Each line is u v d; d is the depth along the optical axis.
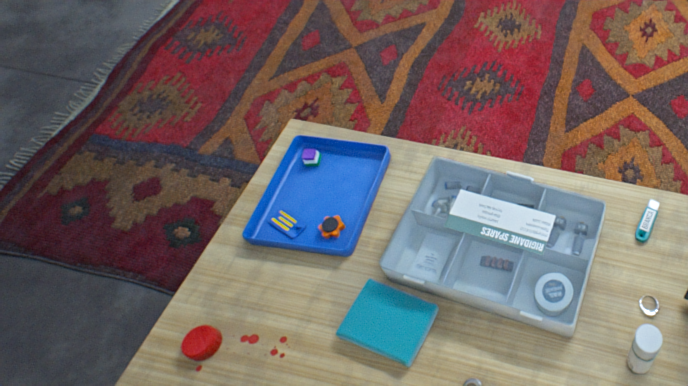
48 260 1.487
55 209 1.572
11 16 2.013
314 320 0.644
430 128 1.710
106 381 1.322
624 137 1.680
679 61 1.858
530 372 0.608
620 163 1.627
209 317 0.649
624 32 1.938
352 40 1.929
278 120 1.737
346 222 0.710
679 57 1.868
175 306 0.658
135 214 1.556
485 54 1.887
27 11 2.027
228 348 0.629
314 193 0.736
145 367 0.621
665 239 0.694
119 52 1.913
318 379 0.609
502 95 1.784
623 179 1.595
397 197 0.733
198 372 0.616
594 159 1.636
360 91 1.798
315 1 2.048
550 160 1.636
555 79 1.816
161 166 1.642
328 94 1.793
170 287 1.439
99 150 1.679
